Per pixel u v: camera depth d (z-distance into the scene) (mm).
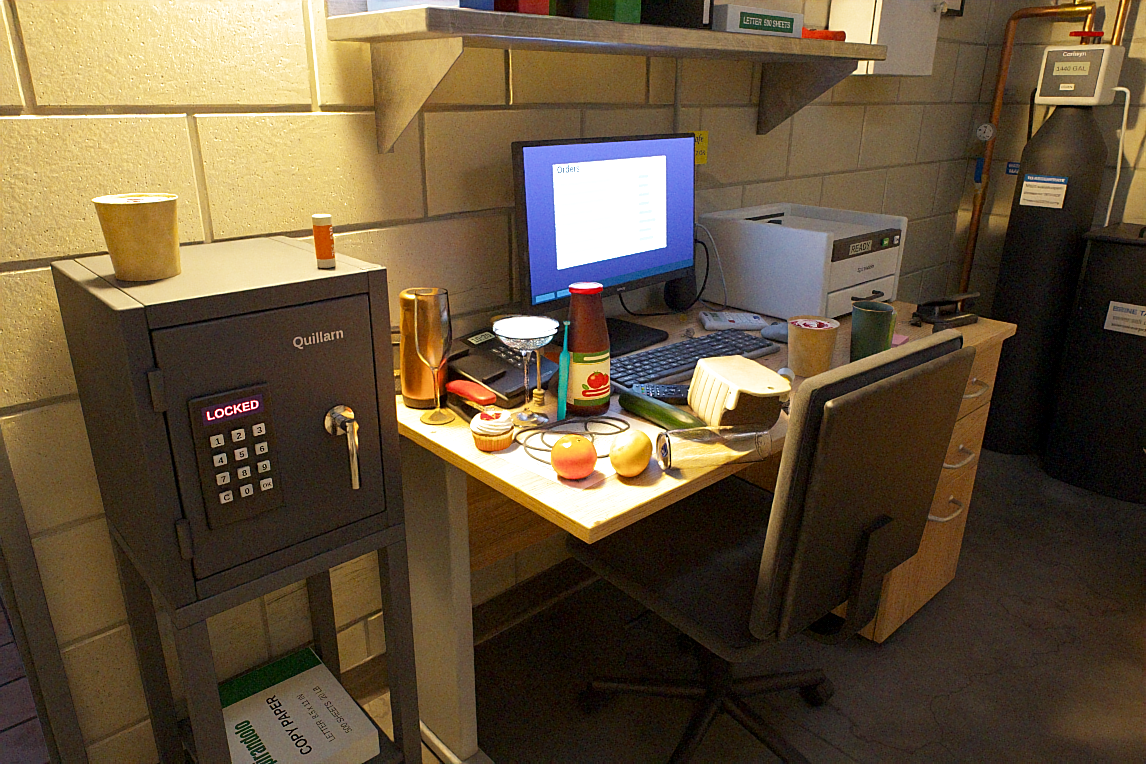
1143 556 2287
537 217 1461
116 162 1144
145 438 935
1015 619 2008
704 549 1441
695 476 1120
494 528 1606
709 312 1873
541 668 1824
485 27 1145
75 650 1283
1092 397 2586
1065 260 2674
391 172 1442
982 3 2833
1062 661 1860
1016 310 2781
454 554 1360
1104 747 1616
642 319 1888
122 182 1156
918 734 1645
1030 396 2844
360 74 1355
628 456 1084
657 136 1670
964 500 2011
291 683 1443
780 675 1664
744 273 1935
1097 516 2502
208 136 1218
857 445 1097
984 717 1691
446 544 1360
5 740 1611
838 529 1157
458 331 1638
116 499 1143
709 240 1991
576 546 1484
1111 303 2483
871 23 2133
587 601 2064
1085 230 2656
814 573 1158
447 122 1494
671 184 1732
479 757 1529
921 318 1887
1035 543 2348
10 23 1026
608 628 1961
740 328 1797
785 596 1149
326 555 1149
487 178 1588
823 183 2436
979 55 2923
